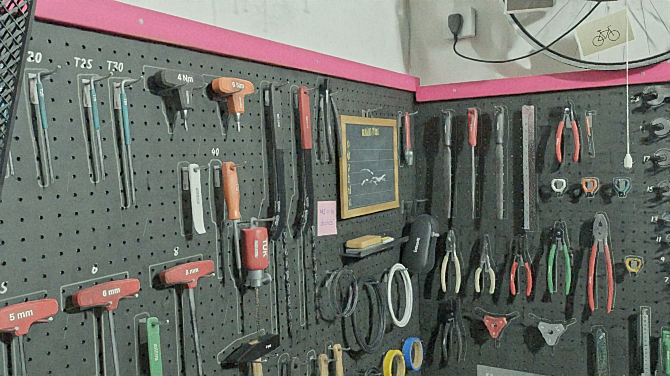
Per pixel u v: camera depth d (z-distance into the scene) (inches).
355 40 58.55
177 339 36.67
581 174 59.79
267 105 44.62
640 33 57.07
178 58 36.83
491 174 64.60
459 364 67.82
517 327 64.09
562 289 61.41
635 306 57.91
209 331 39.14
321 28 53.05
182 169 37.03
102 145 31.99
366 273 58.53
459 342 66.26
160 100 35.55
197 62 38.27
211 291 39.32
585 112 59.26
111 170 32.49
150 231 34.84
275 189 45.53
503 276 64.56
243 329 42.16
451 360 68.31
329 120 50.00
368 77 57.89
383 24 64.04
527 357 63.71
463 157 66.15
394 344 64.12
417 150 69.00
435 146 67.81
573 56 60.34
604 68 56.37
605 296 59.28
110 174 32.43
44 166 29.08
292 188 47.51
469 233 66.29
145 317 34.50
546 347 62.60
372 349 55.10
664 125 54.97
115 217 32.70
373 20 61.97
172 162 36.37
